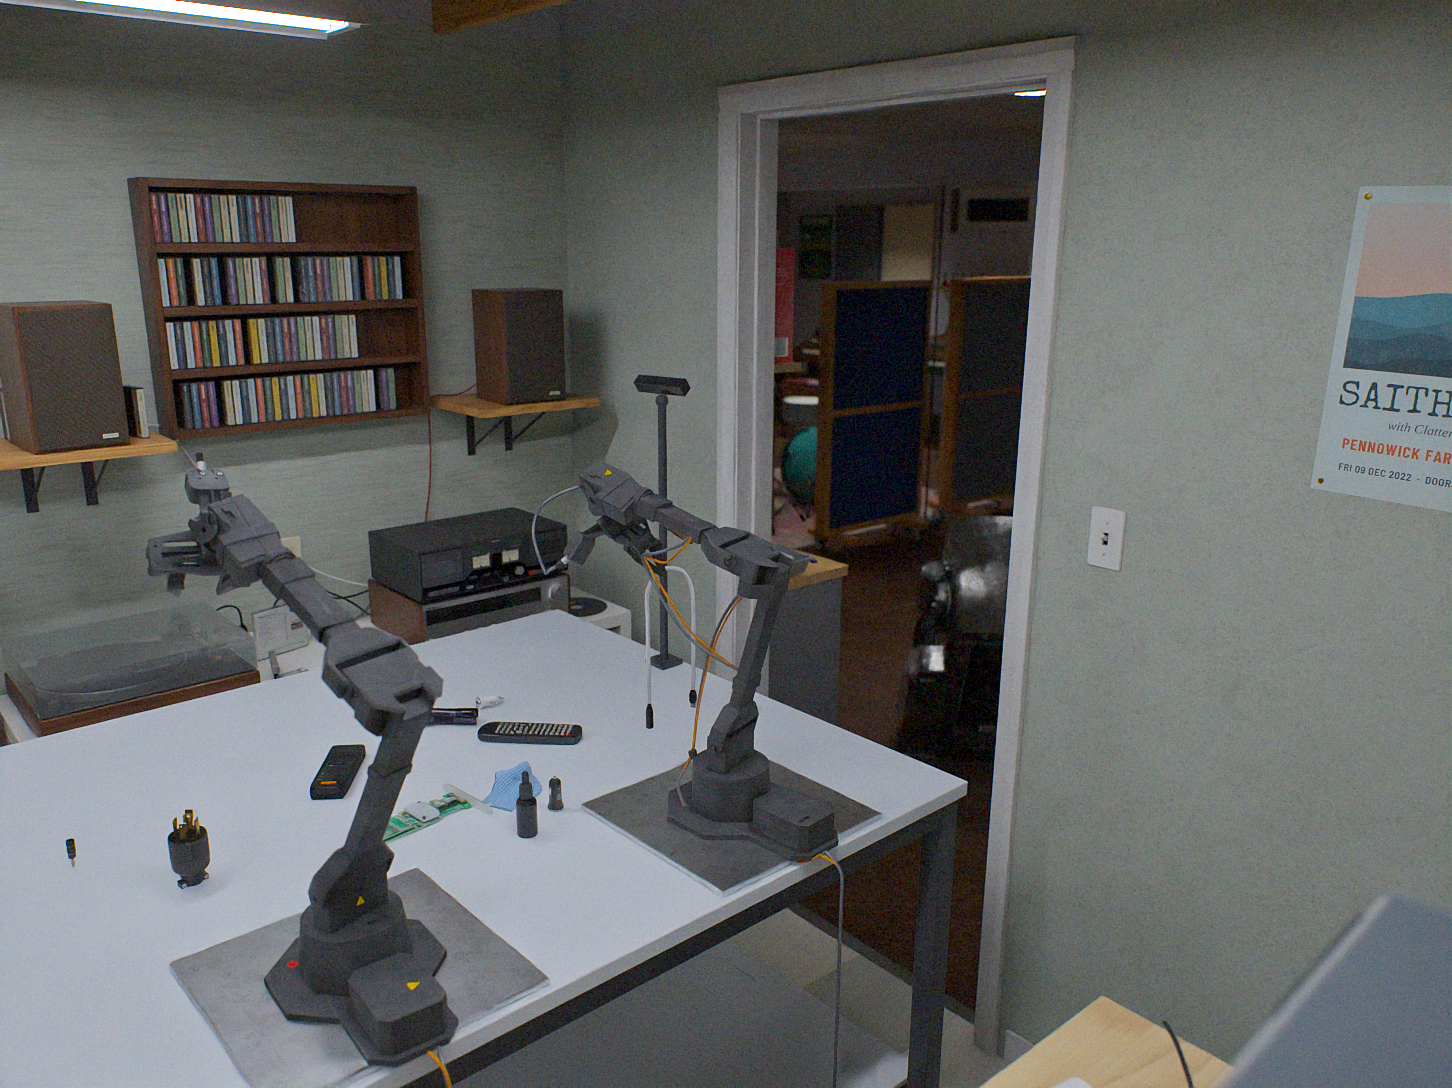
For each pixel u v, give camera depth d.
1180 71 1.856
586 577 3.497
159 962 1.470
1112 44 1.936
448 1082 1.257
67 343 2.259
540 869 1.689
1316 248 1.745
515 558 2.901
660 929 1.544
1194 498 1.962
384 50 2.823
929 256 10.010
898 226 10.213
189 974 1.429
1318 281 1.751
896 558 6.452
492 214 3.103
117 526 2.650
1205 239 1.872
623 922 1.559
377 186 2.793
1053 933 2.356
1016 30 2.069
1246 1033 2.060
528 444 3.327
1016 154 5.720
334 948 1.361
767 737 2.138
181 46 2.532
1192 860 2.084
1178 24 1.846
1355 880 1.864
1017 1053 2.477
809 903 3.109
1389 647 1.763
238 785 1.943
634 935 1.530
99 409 2.323
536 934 1.532
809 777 1.980
